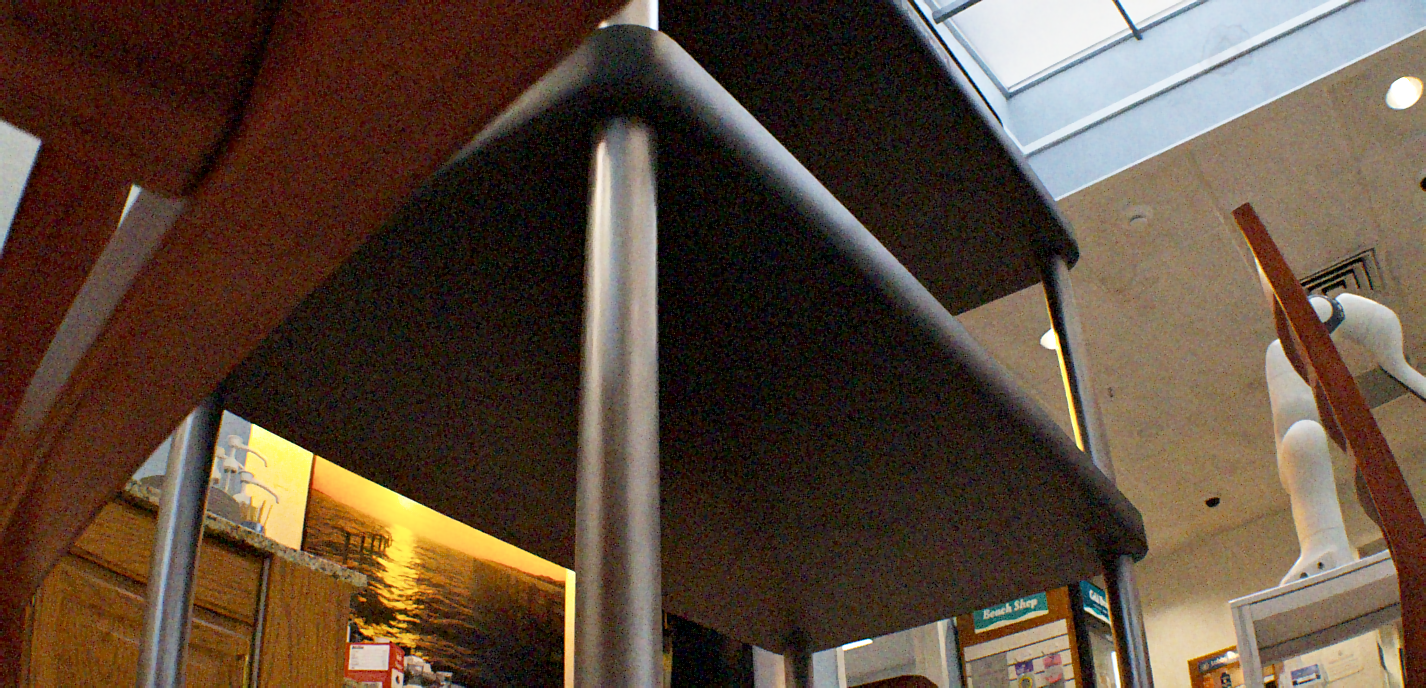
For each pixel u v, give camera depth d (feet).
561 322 2.184
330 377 2.323
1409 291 15.679
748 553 3.187
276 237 0.306
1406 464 21.058
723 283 2.098
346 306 2.110
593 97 1.691
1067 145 13.840
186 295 0.327
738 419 2.529
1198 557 23.529
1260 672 6.265
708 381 2.387
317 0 0.269
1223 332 16.377
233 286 0.325
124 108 0.267
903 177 3.655
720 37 3.127
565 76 1.736
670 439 2.596
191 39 0.273
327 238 0.308
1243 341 16.632
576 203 1.891
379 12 0.243
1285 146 12.836
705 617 3.640
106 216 0.859
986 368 2.545
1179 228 14.179
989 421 2.590
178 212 0.307
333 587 6.763
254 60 0.289
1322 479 7.139
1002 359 16.730
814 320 2.211
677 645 13.472
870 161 3.585
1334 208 13.881
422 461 2.653
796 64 3.224
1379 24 11.464
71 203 0.836
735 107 1.884
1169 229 14.191
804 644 3.931
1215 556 23.270
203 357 0.357
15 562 0.531
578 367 2.322
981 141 3.520
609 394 1.444
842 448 2.667
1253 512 22.561
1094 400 3.696
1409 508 3.084
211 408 2.235
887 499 2.921
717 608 3.569
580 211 1.909
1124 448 19.462
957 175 3.654
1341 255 14.818
